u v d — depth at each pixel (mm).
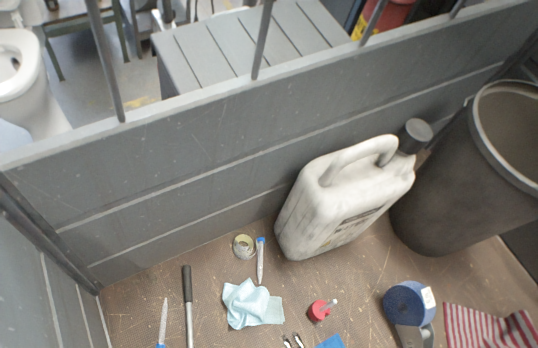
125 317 541
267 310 552
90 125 275
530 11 420
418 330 495
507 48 484
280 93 333
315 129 434
